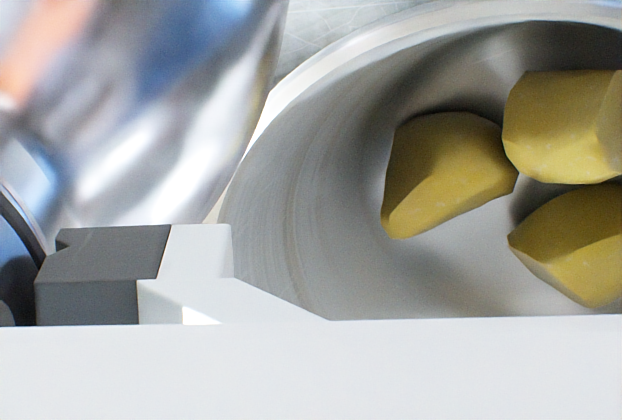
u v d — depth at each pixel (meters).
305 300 0.476
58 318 0.126
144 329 0.091
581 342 0.086
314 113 0.428
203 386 0.082
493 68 0.468
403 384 0.081
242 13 0.200
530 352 0.085
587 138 0.445
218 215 0.426
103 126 0.163
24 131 0.152
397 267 0.503
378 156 0.487
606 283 0.479
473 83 0.472
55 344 0.087
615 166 0.451
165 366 0.084
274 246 0.459
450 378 0.082
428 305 0.506
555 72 0.452
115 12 0.171
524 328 0.088
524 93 0.455
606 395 0.079
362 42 0.392
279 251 0.462
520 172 0.488
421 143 0.468
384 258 0.500
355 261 0.491
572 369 0.082
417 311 0.504
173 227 0.138
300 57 0.477
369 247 0.495
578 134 0.445
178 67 0.179
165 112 0.175
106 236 0.136
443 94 0.475
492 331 0.088
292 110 0.409
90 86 0.163
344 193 0.481
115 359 0.085
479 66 0.468
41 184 0.150
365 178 0.488
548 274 0.483
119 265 0.129
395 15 0.390
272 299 0.118
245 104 0.202
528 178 0.488
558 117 0.448
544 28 0.456
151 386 0.082
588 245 0.472
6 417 0.079
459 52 0.465
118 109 0.166
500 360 0.084
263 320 0.113
